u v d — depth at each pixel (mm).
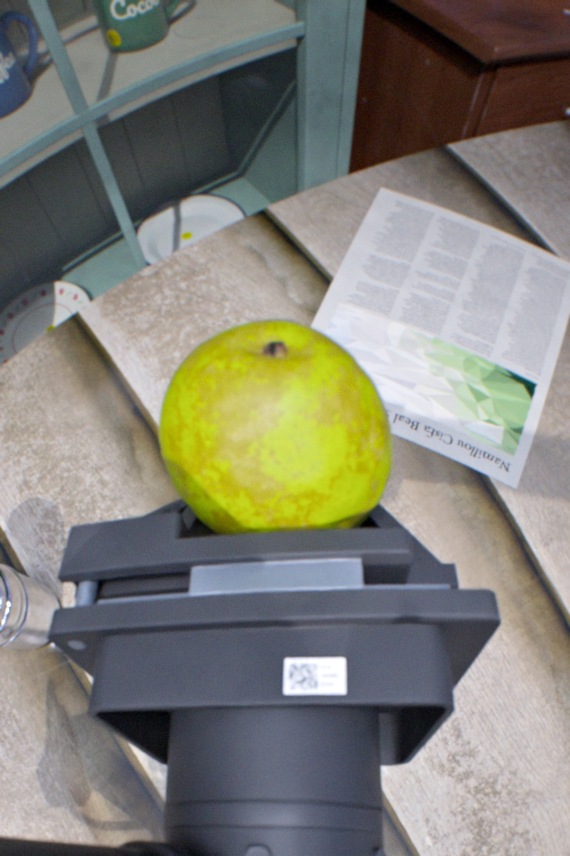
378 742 111
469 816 367
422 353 319
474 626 93
